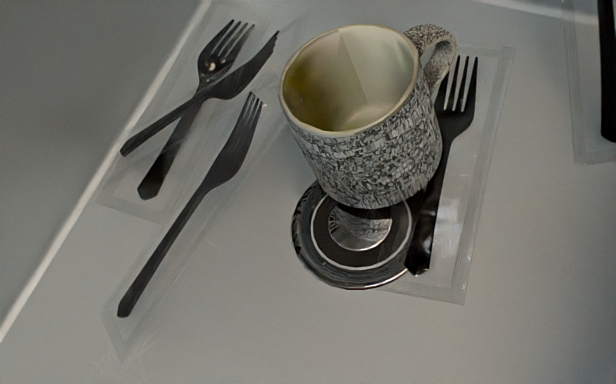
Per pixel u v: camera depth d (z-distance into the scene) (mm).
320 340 522
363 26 525
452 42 546
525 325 502
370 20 637
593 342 489
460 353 501
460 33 615
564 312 501
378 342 514
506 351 496
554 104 571
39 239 582
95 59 586
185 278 561
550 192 540
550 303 505
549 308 504
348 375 508
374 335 517
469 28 616
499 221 537
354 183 524
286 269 550
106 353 546
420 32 532
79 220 601
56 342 557
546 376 485
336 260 546
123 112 627
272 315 536
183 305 552
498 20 614
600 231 521
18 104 534
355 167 509
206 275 559
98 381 538
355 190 531
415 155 519
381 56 545
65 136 579
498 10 619
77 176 600
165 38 649
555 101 572
